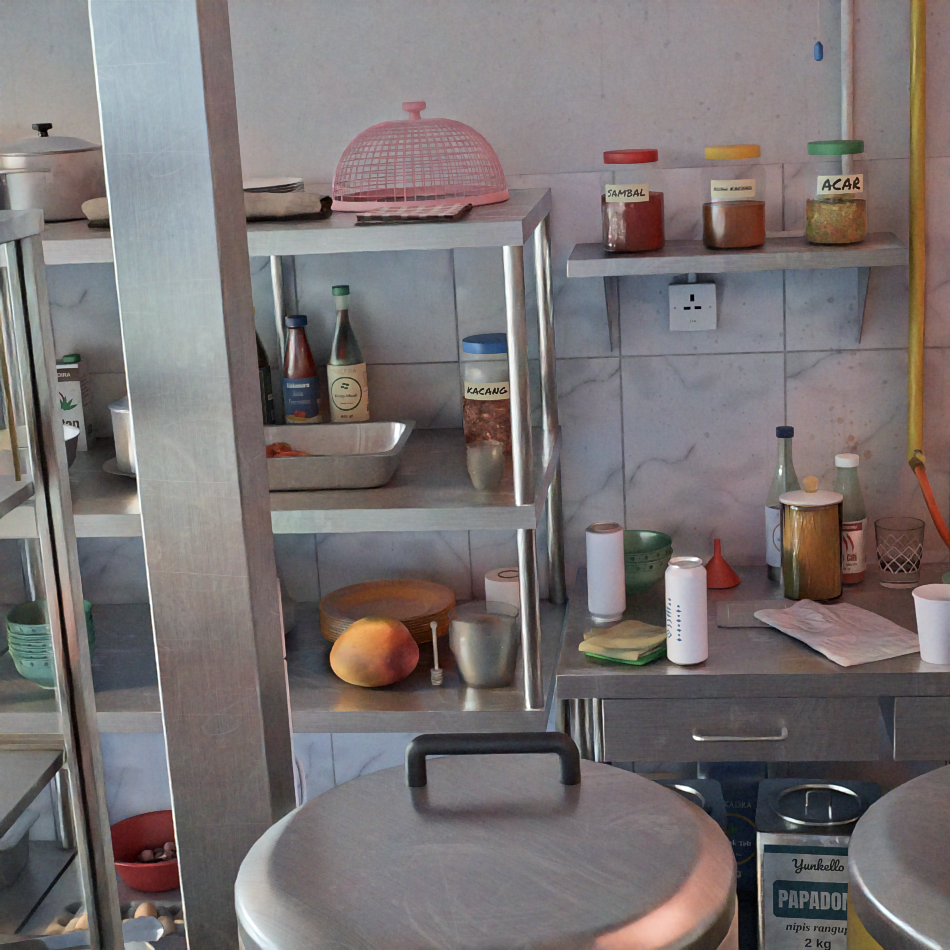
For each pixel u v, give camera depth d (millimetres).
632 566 3035
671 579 2689
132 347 1538
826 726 2684
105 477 2976
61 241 2627
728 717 2699
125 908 3213
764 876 2887
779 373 3132
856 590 3039
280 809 1674
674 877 1254
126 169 1498
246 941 1267
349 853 1314
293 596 3353
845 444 3150
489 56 3049
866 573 3130
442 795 1405
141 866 3228
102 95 1484
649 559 3039
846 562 3057
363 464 2775
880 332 3091
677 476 3203
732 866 1304
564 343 3164
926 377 3102
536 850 1297
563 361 3173
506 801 1384
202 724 1624
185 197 1498
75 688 1541
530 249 3128
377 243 2571
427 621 3003
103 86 1481
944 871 1238
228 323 1527
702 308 3081
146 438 1558
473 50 3050
